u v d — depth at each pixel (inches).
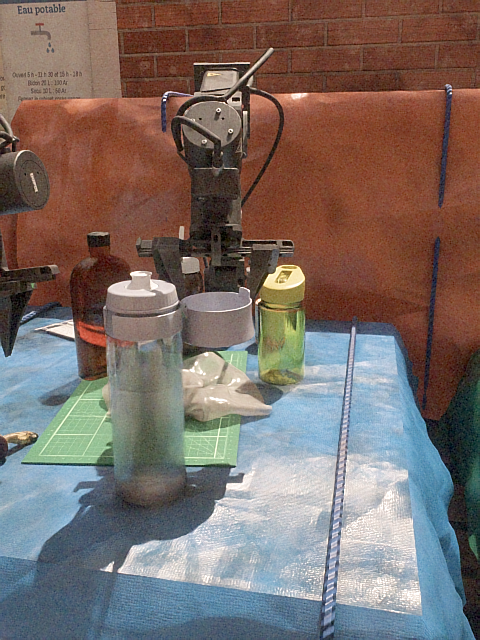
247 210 48.89
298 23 76.58
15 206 24.73
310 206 48.02
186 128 24.69
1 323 26.34
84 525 22.48
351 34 75.70
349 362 36.61
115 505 23.65
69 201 51.23
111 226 50.74
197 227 25.48
